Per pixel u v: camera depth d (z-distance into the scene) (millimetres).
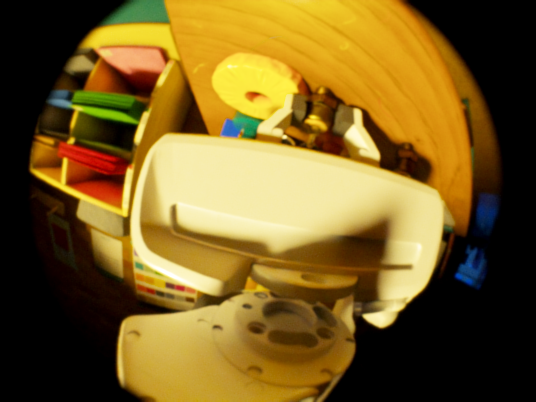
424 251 58
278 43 61
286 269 61
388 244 63
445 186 128
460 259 3803
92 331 457
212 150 70
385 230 61
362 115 103
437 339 1665
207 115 225
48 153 192
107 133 348
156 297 608
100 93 176
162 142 71
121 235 325
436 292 4479
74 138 197
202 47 72
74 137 203
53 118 168
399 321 2482
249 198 66
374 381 1157
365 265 62
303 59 70
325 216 64
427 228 60
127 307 561
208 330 56
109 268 508
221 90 113
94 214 289
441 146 75
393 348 2002
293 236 65
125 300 554
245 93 116
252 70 79
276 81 85
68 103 154
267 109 132
